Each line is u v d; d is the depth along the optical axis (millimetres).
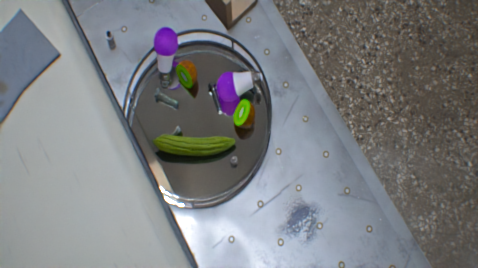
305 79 1792
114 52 1827
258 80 1727
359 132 2721
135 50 1828
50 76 1066
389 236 1662
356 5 2893
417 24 2860
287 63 1807
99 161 1022
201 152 1702
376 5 2891
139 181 1017
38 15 1099
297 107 1768
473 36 2837
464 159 2678
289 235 1667
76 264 976
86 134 1036
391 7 2886
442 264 2558
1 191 1012
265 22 1845
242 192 1703
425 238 2588
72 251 982
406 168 2672
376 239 1660
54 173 1018
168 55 1739
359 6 2891
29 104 1052
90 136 1035
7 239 990
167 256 978
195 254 1658
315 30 2862
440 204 2626
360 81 2788
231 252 1658
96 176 1015
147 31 1844
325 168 1717
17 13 1092
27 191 1011
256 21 1846
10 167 1022
